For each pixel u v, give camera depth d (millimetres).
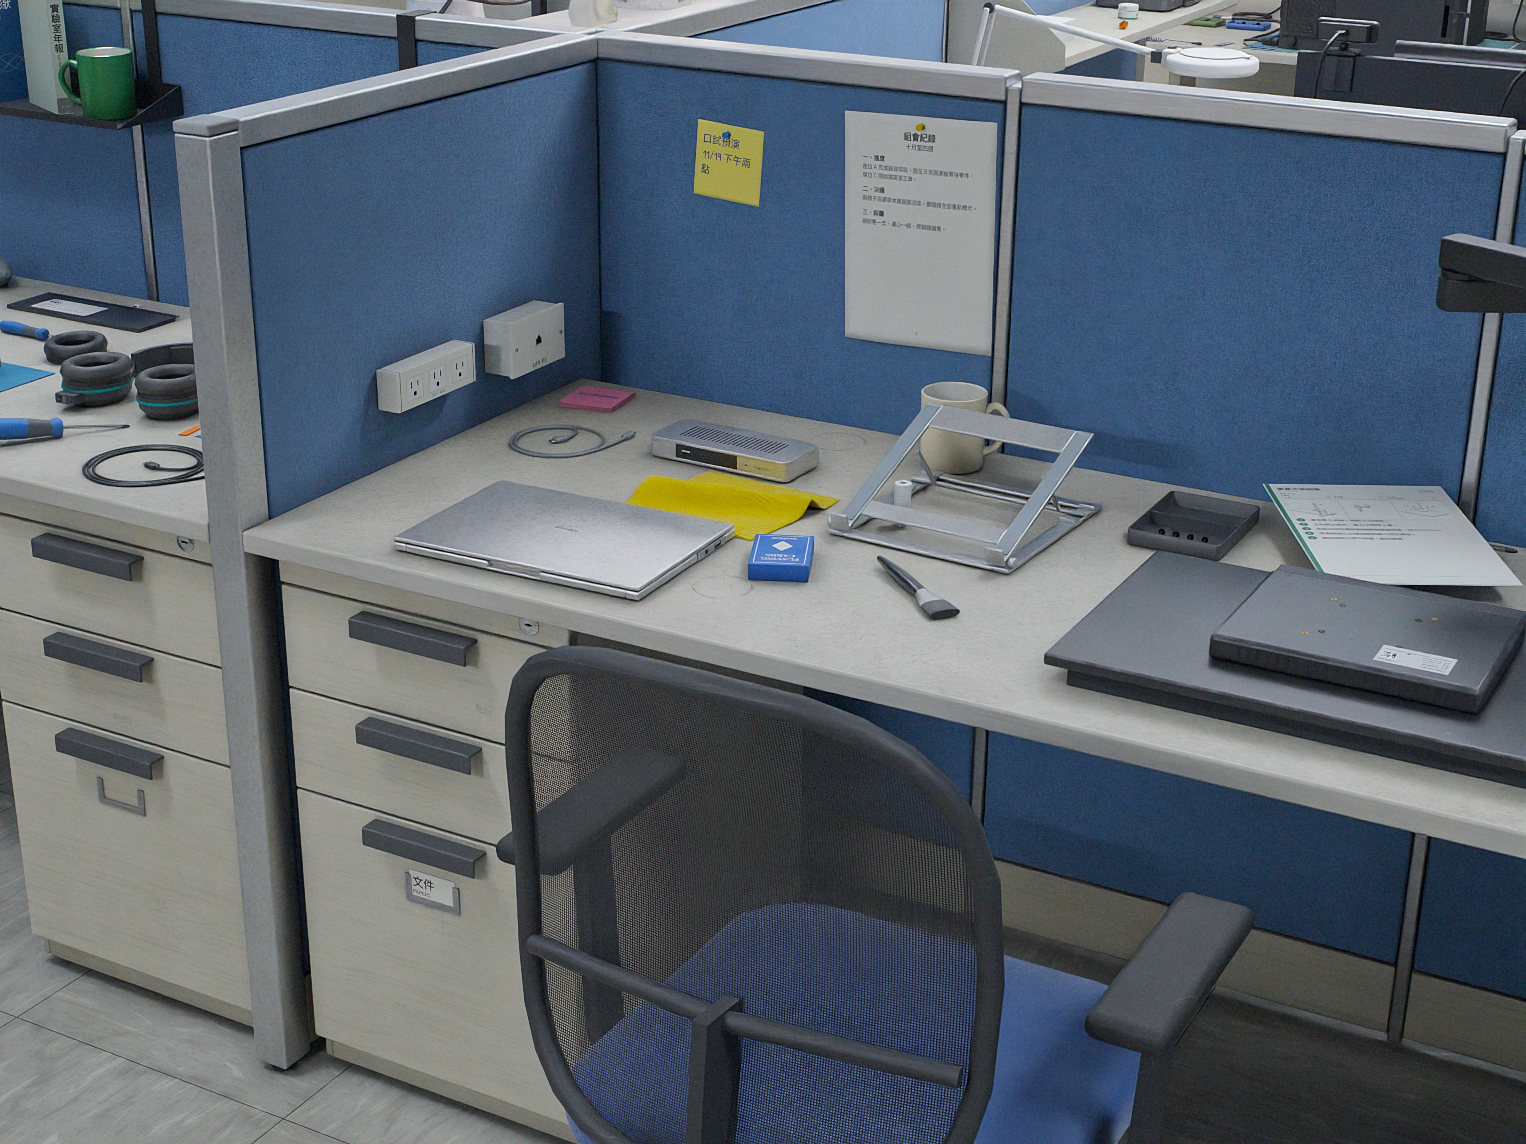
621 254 3097
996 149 2776
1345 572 2390
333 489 2689
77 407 2970
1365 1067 2885
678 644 2299
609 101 3025
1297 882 2906
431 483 2711
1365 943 2887
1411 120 2519
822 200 2917
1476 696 2054
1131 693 2159
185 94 3385
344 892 2717
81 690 2831
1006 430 2631
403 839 2603
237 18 3286
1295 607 2229
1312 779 2011
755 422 2944
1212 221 2672
